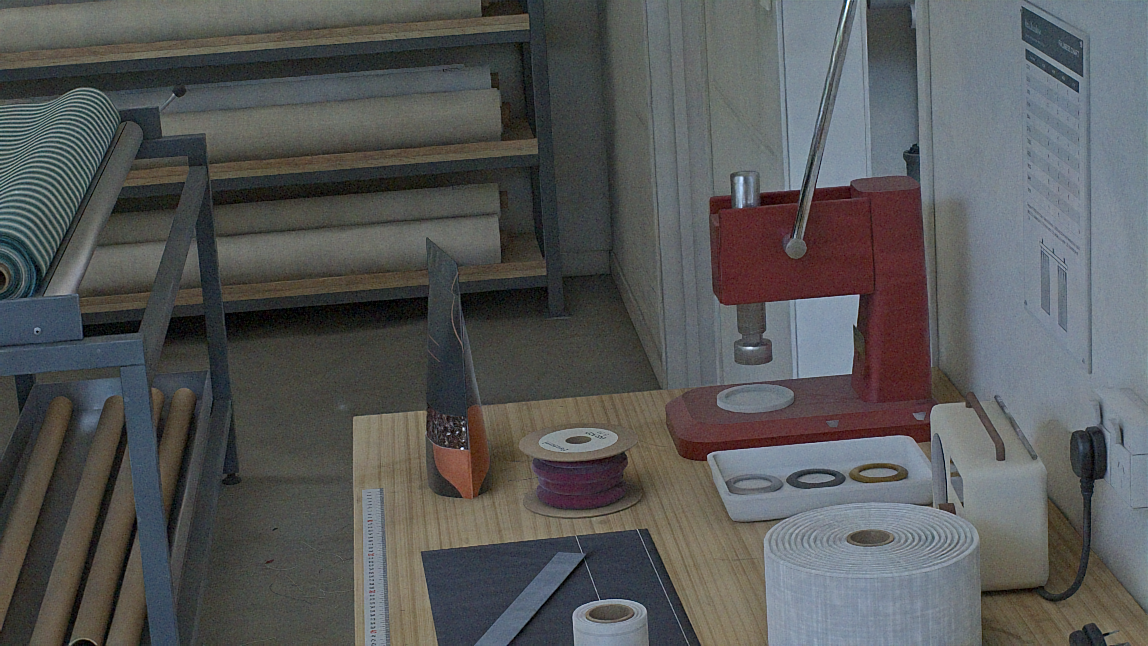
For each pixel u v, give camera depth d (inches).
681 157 229.73
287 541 203.97
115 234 265.41
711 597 88.78
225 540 205.18
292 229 267.16
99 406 215.86
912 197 103.51
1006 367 102.43
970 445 88.53
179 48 256.31
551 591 89.77
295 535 205.26
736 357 105.79
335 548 201.61
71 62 255.71
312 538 204.28
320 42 257.37
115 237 265.48
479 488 101.16
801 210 102.05
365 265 264.81
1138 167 82.07
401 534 97.30
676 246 232.29
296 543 203.36
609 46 266.77
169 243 183.42
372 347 260.28
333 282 263.83
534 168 279.25
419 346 259.47
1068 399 93.22
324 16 257.63
